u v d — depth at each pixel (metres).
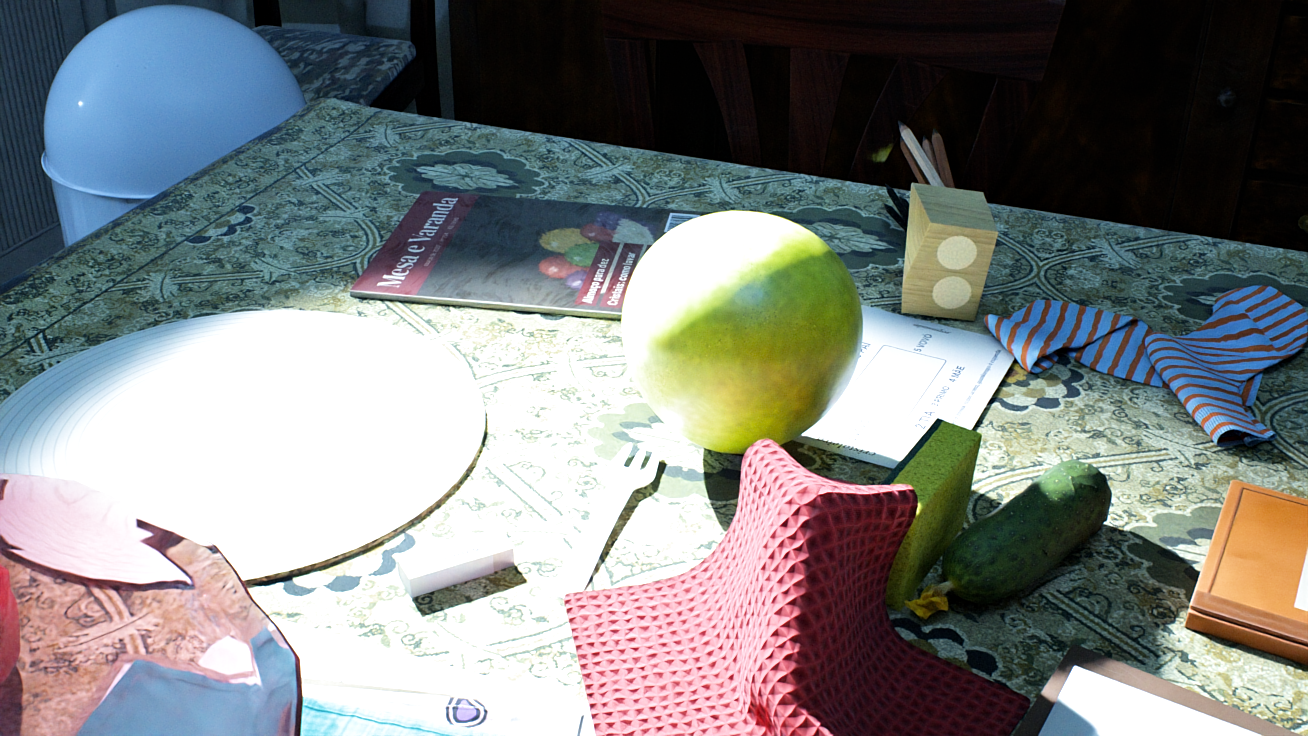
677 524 0.898
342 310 1.134
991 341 1.108
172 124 1.820
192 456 0.945
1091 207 2.213
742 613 0.770
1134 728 0.726
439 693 0.760
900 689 0.767
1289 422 1.017
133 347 1.069
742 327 0.844
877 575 0.789
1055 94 2.154
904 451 0.972
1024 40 1.484
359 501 0.905
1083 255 1.249
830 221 1.302
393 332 1.097
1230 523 0.885
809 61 1.565
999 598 0.823
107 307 1.130
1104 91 2.128
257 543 0.866
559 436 0.982
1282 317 1.152
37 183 2.635
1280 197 2.105
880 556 0.782
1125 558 0.877
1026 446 0.983
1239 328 1.103
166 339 1.080
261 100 1.887
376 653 0.788
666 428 0.994
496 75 2.476
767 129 2.333
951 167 2.262
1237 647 0.808
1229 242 1.268
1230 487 0.920
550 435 0.983
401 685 0.766
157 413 0.990
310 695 0.755
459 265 1.194
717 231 0.881
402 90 2.620
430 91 2.778
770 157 2.354
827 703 0.719
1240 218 2.139
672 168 1.394
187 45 1.852
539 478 0.938
